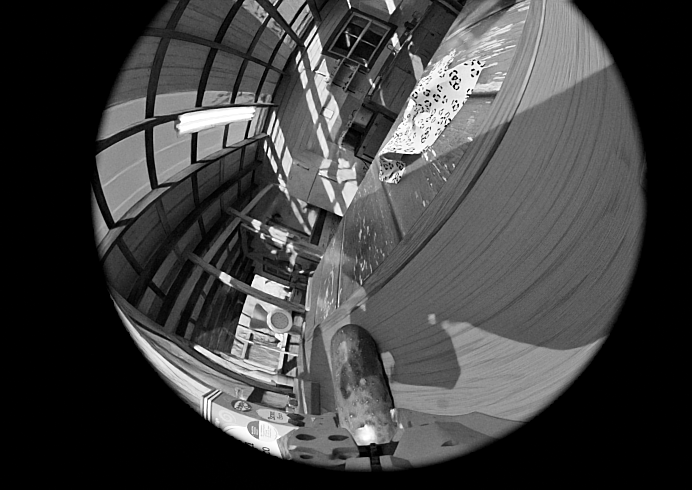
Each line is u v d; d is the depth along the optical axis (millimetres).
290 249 2228
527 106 71
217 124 1039
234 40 712
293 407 120
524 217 63
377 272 194
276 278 4884
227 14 392
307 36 1825
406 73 1859
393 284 152
